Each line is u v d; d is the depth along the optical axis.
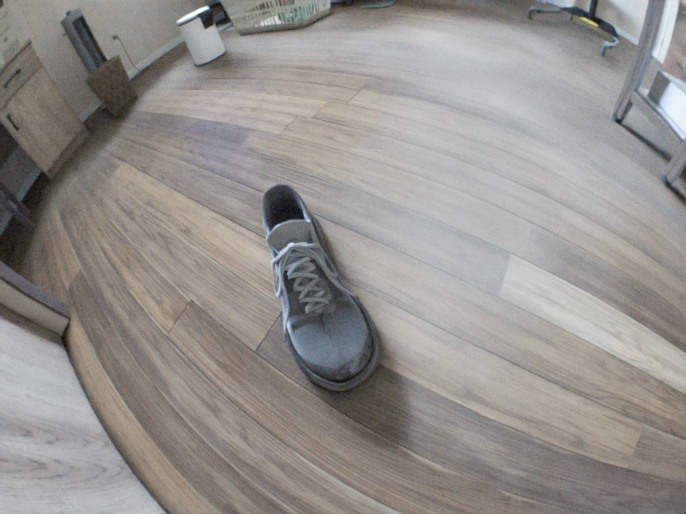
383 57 0.803
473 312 0.383
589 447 0.245
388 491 0.284
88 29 0.855
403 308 0.403
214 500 0.292
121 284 0.507
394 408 0.338
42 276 0.594
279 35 1.111
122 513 0.198
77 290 0.527
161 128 0.820
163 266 0.509
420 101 0.642
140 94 1.141
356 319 0.353
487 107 0.607
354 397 0.353
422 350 0.370
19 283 0.343
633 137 0.513
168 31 1.505
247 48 1.087
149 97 1.058
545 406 0.297
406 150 0.557
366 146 0.578
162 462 0.323
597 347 0.314
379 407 0.342
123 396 0.384
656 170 0.445
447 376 0.347
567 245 0.403
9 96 0.501
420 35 0.895
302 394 0.364
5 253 0.791
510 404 0.311
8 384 0.187
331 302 0.354
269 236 0.363
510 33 0.903
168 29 1.494
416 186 0.507
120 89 0.988
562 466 0.245
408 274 0.427
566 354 0.323
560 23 1.085
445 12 1.083
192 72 1.078
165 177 0.656
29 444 0.151
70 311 0.499
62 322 0.466
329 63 0.825
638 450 0.205
